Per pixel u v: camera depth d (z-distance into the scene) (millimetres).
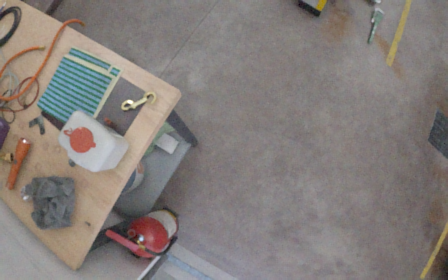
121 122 713
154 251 982
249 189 1585
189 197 1580
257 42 1686
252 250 1544
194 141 1493
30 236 653
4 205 672
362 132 1621
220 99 1643
